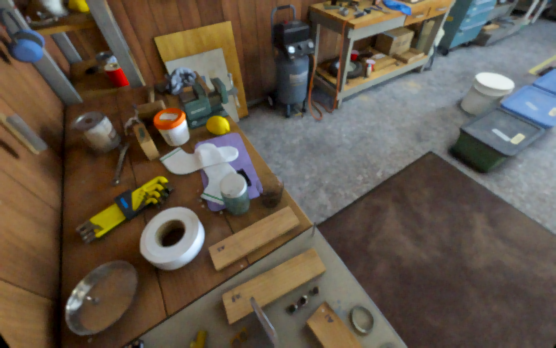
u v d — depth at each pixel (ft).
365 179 6.476
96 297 1.897
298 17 7.640
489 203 5.902
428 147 7.266
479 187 6.227
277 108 8.717
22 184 2.133
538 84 7.907
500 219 5.610
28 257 1.844
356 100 8.997
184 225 2.182
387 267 4.912
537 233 5.370
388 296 4.557
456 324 4.255
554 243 5.209
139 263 2.128
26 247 1.868
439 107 8.636
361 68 8.642
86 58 5.389
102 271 2.009
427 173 6.562
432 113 8.402
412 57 9.654
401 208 5.837
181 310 1.881
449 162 6.846
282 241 2.247
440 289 4.629
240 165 2.884
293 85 7.456
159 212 2.474
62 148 3.138
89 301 1.900
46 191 2.420
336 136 7.655
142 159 2.987
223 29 6.554
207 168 2.836
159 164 2.926
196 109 3.314
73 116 3.612
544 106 7.130
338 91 8.144
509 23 12.425
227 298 1.877
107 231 2.339
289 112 8.197
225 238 2.274
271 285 1.936
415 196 6.065
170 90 4.028
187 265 2.110
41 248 2.017
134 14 5.371
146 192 2.520
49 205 2.371
